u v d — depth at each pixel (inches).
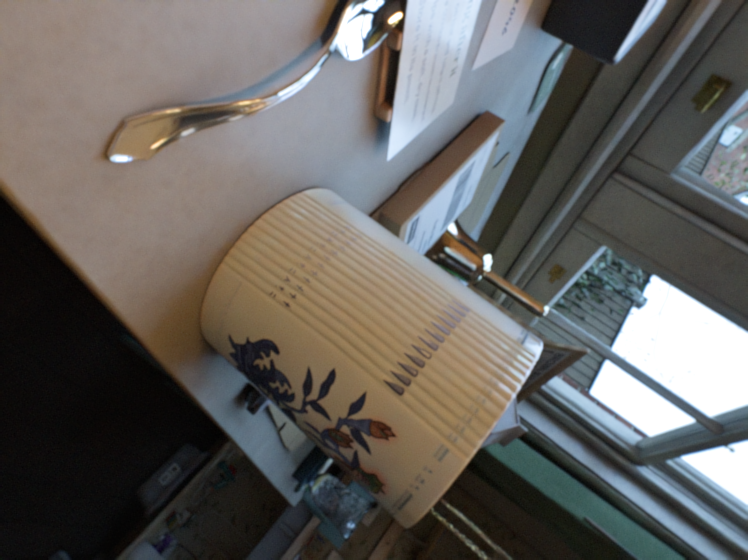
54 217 4.83
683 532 55.61
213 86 5.53
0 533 56.41
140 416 67.62
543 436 60.49
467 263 19.72
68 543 72.91
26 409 47.33
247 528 94.53
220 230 7.38
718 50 24.82
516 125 21.77
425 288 7.70
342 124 8.54
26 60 3.78
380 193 12.31
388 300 7.37
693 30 20.97
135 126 4.91
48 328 43.30
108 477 70.75
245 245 7.88
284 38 6.02
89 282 5.80
